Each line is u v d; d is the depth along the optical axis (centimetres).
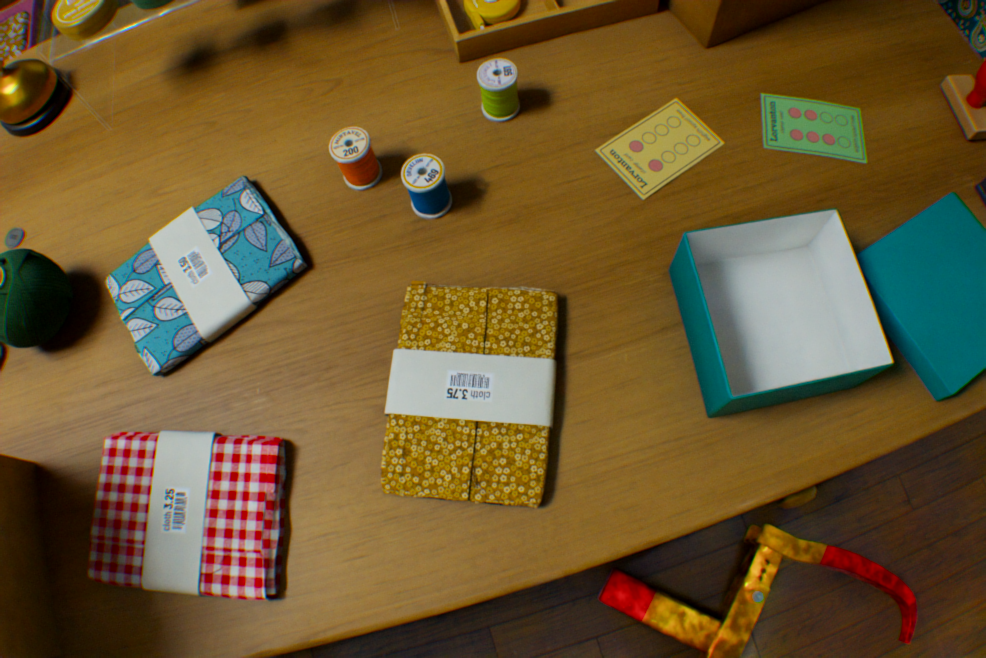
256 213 48.3
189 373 45.6
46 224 52.0
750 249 44.1
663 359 43.2
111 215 51.6
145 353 45.0
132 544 39.8
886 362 36.7
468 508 40.7
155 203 51.5
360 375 44.5
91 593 40.1
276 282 46.3
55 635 38.8
